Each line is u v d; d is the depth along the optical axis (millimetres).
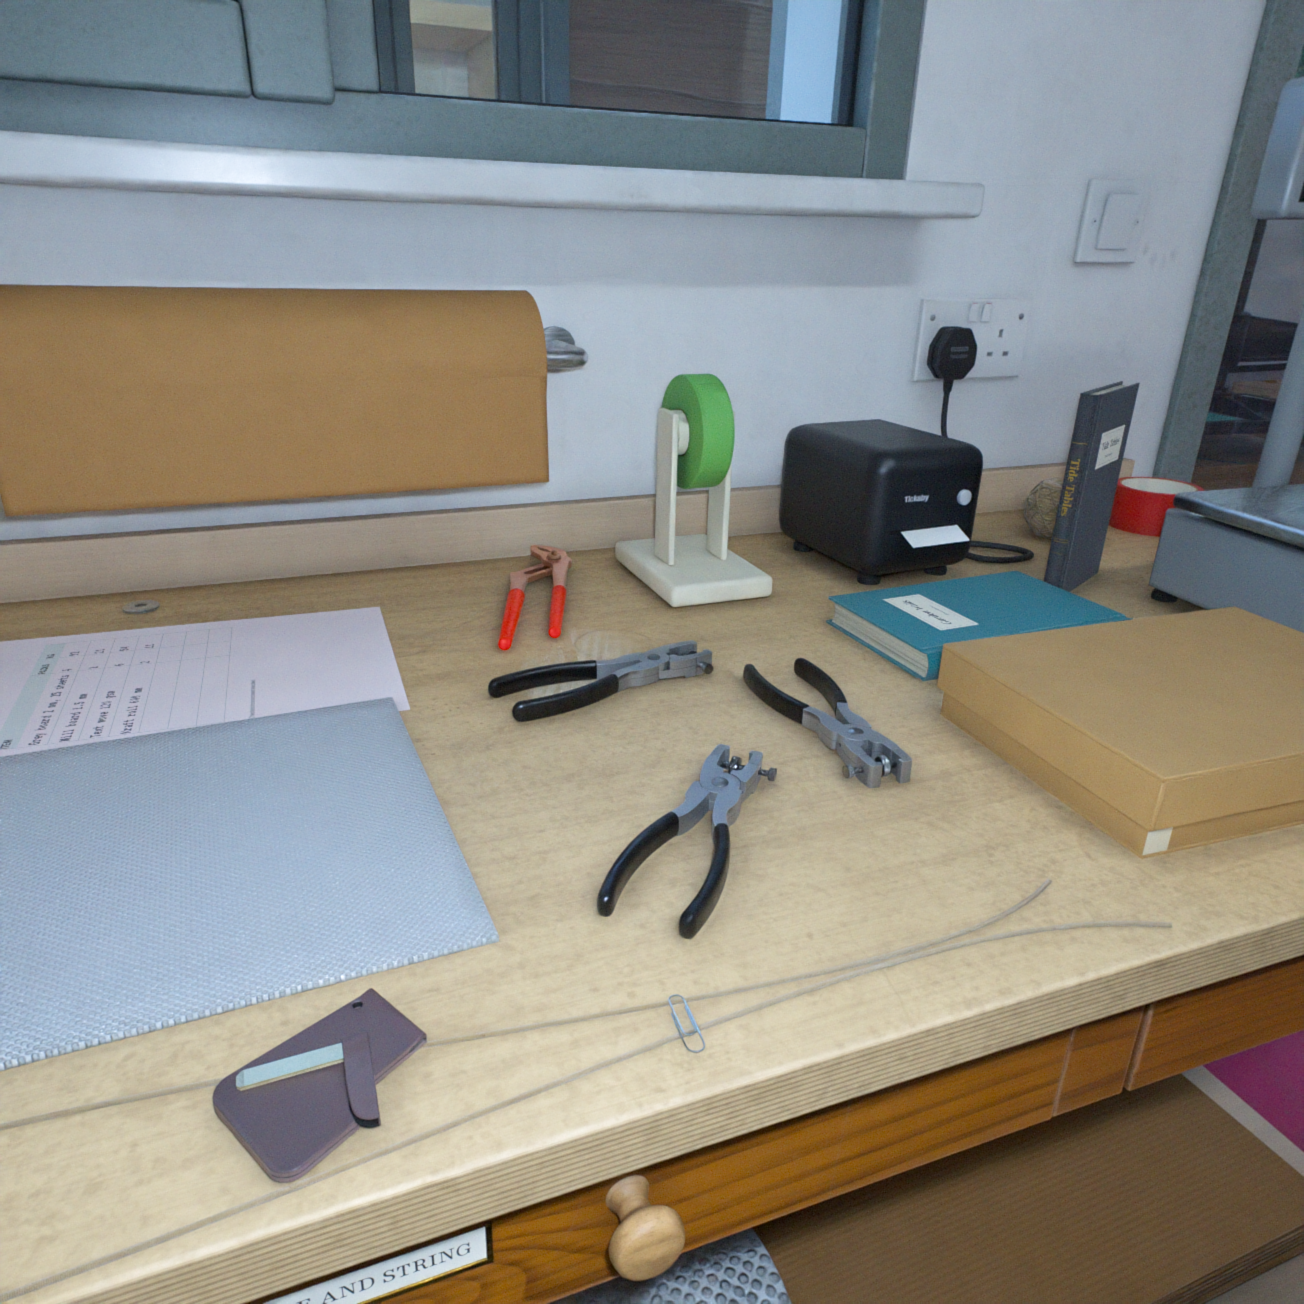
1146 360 1224
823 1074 398
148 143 698
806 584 933
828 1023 411
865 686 722
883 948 456
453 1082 379
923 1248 945
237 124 791
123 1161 346
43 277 782
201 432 725
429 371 769
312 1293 385
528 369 797
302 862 501
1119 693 596
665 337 985
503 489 982
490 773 594
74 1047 391
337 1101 361
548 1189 364
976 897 493
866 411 1103
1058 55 1029
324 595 875
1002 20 992
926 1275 921
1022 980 438
